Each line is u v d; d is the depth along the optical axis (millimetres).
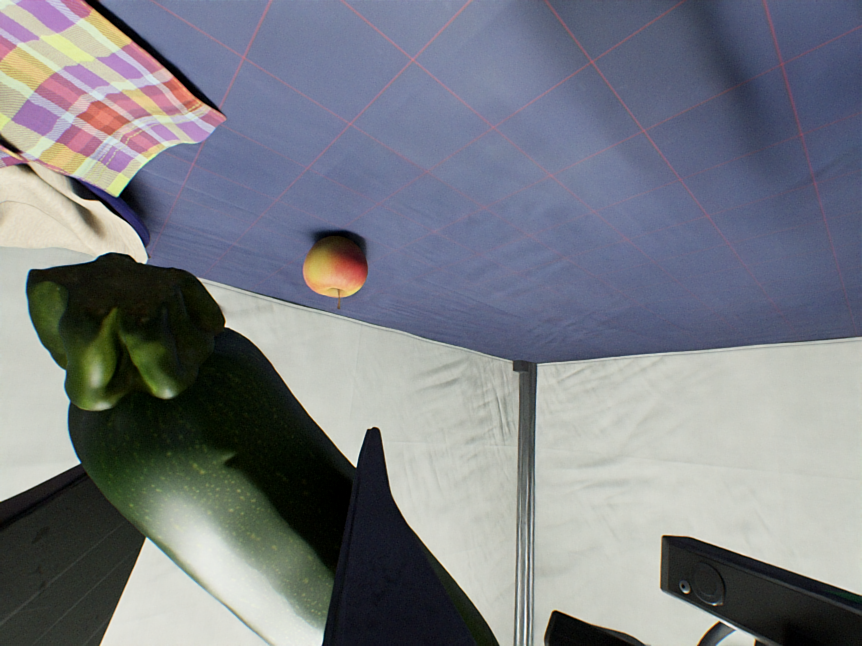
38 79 210
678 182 268
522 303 540
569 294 493
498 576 842
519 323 639
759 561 200
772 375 641
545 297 510
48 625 64
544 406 947
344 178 291
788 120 212
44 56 201
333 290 385
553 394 937
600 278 437
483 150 251
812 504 577
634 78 194
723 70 187
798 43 172
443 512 762
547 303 532
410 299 558
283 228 375
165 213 362
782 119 212
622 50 181
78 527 69
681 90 199
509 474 910
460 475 803
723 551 209
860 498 546
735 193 275
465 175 277
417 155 260
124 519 79
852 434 565
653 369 777
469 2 165
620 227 330
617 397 819
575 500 844
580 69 191
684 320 562
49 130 224
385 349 722
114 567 77
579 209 308
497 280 465
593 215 315
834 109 203
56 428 423
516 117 223
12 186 286
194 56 200
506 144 245
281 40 188
